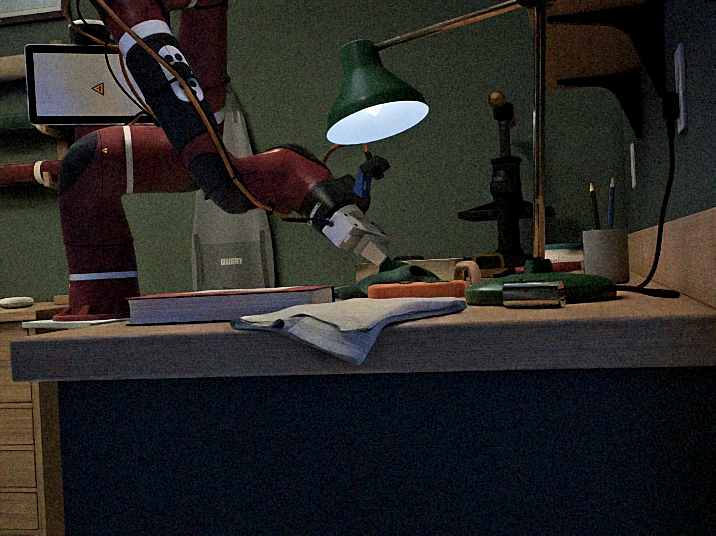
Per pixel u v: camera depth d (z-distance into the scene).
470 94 3.027
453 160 3.045
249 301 1.025
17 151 3.433
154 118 1.830
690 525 0.806
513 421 0.840
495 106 2.473
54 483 2.717
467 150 3.033
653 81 1.490
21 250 3.438
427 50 3.058
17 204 3.438
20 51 3.421
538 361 0.814
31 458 2.673
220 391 0.908
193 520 0.918
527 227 2.992
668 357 0.788
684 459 0.805
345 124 1.315
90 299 1.849
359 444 0.875
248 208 1.460
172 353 0.898
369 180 1.477
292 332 0.849
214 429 0.910
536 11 1.086
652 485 0.812
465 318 0.874
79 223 1.837
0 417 2.694
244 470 0.904
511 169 2.573
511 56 2.993
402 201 3.089
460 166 3.040
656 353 0.790
